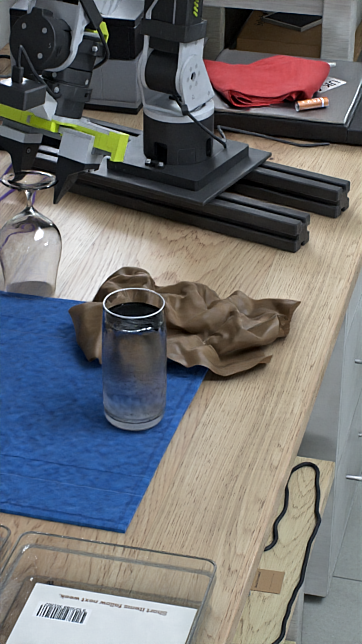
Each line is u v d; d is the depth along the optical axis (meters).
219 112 2.306
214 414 1.654
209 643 1.342
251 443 1.607
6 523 1.487
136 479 1.543
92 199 2.112
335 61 2.479
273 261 1.959
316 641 2.446
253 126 2.299
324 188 2.055
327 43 2.598
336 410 2.333
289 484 2.229
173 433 1.618
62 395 1.676
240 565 1.434
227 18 4.474
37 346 1.765
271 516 1.511
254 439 1.613
